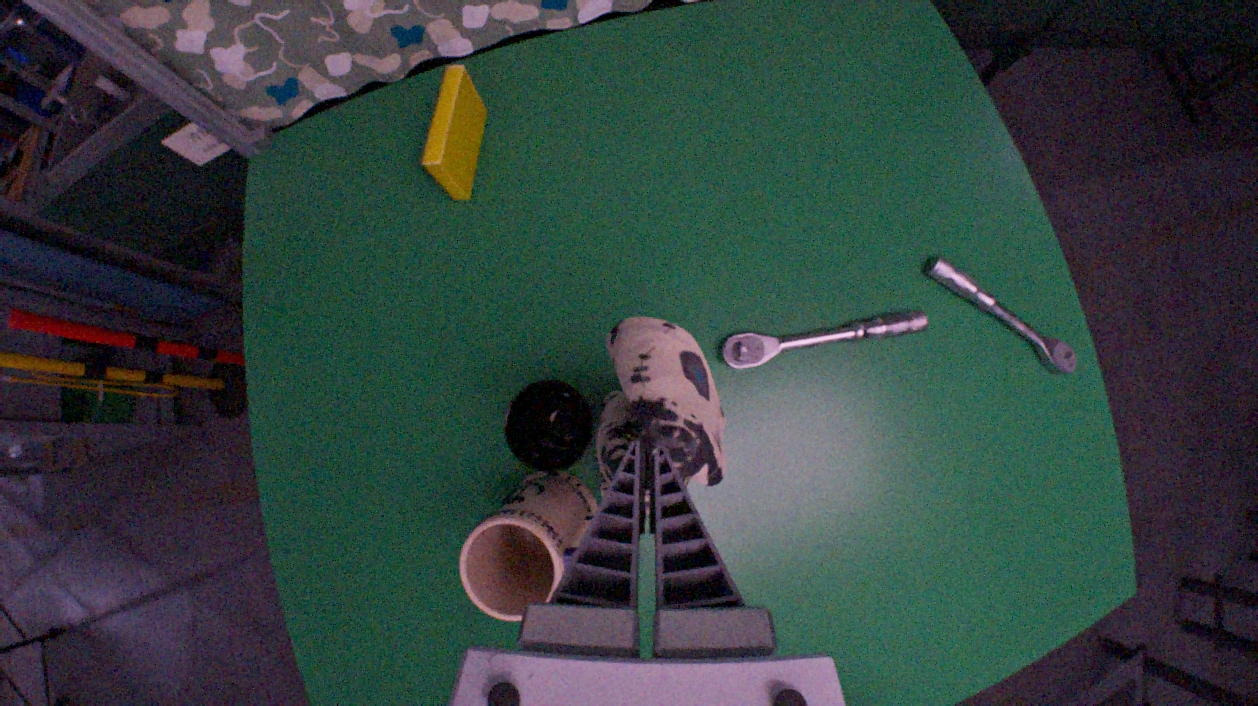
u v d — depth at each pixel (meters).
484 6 0.506
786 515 0.443
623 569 0.120
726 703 0.064
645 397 0.179
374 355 0.498
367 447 0.479
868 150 0.511
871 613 0.418
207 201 0.709
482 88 0.556
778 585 0.431
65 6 0.228
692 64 0.545
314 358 0.501
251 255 0.534
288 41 0.448
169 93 0.394
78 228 0.583
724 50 0.547
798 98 0.529
